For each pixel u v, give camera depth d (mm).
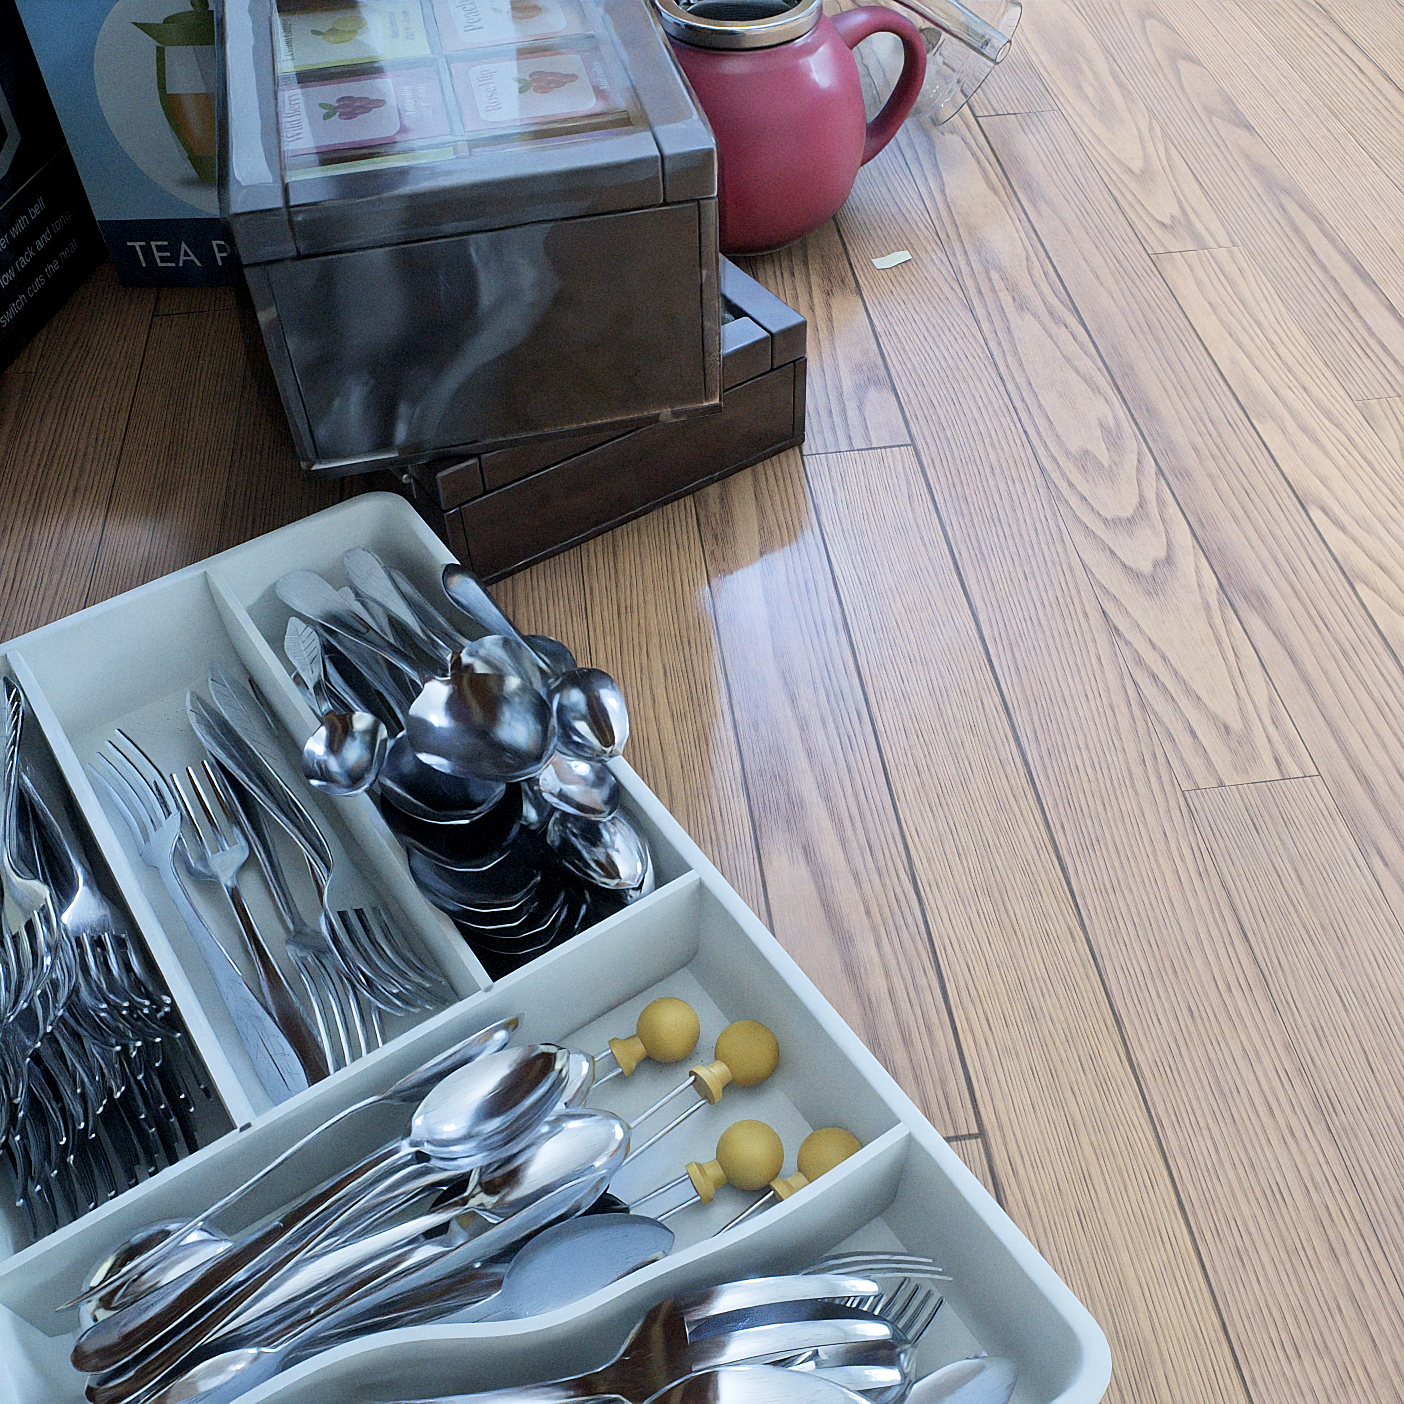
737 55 764
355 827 550
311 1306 415
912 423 741
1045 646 634
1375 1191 468
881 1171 435
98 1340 393
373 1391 412
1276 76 984
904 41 825
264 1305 408
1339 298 805
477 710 519
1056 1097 492
